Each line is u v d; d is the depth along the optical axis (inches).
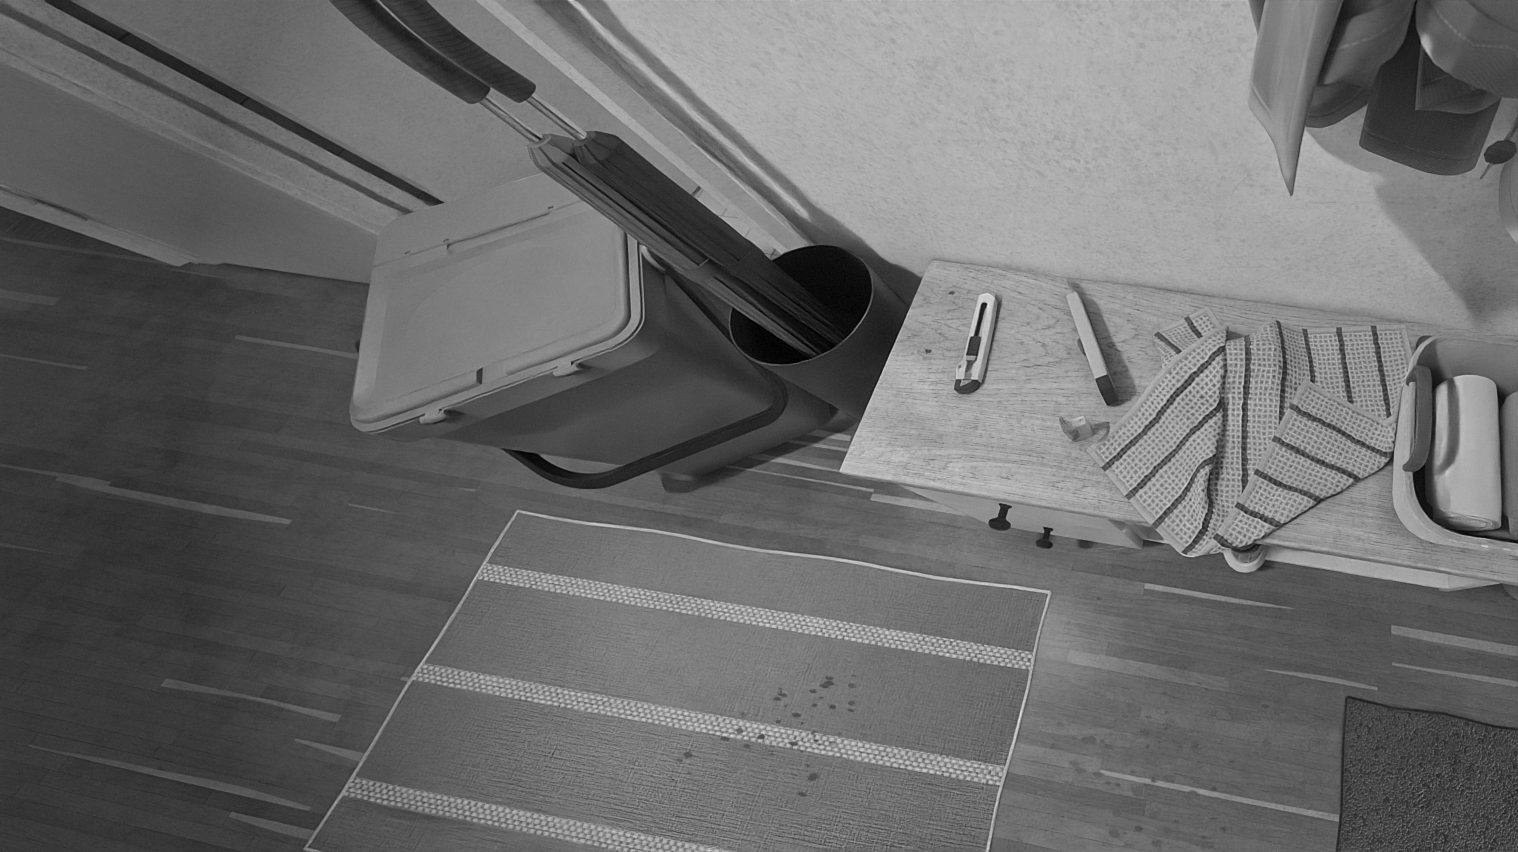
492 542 43.15
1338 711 37.86
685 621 40.57
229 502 44.71
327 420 47.35
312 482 45.25
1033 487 25.90
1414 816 35.38
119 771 37.61
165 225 46.72
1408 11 9.81
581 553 42.57
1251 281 28.70
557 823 35.95
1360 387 27.45
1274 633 39.80
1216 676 38.80
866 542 42.71
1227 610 40.44
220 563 42.86
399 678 39.55
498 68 17.82
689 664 39.45
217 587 42.17
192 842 36.01
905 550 42.44
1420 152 15.85
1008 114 21.14
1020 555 42.16
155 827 36.36
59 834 36.29
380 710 38.79
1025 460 26.41
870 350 29.35
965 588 41.18
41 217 47.56
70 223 48.60
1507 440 24.28
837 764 36.97
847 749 37.29
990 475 26.15
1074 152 22.40
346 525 43.85
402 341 29.46
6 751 38.18
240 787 37.15
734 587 41.43
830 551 42.49
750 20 19.16
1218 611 40.42
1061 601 40.85
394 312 30.17
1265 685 38.53
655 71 22.02
